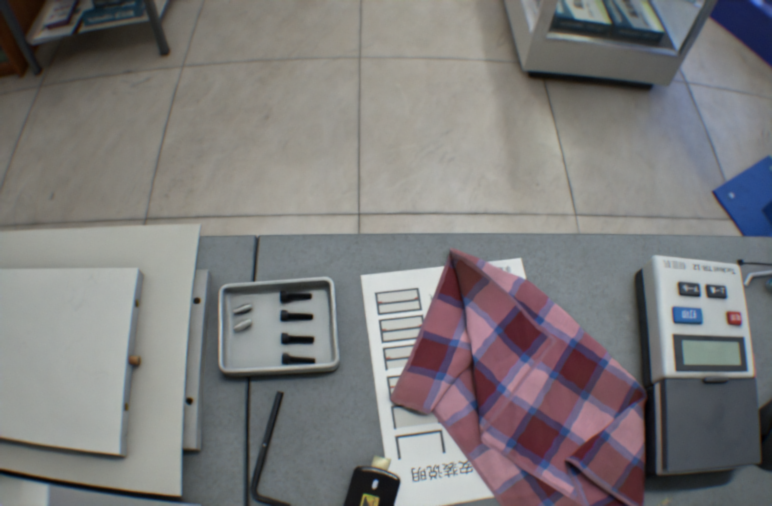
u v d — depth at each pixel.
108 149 1.568
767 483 0.432
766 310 0.513
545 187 1.580
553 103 1.724
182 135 1.598
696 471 0.408
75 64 1.732
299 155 1.582
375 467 0.424
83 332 0.418
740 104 1.824
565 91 1.753
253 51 1.760
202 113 1.637
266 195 1.520
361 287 0.501
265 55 1.752
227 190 1.522
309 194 1.528
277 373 0.457
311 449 0.439
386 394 0.462
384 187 1.549
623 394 0.466
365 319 0.489
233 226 1.475
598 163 1.632
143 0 1.504
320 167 1.567
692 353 0.439
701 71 1.879
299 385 0.461
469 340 0.477
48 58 1.750
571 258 0.525
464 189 1.560
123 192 1.505
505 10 1.918
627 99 1.763
